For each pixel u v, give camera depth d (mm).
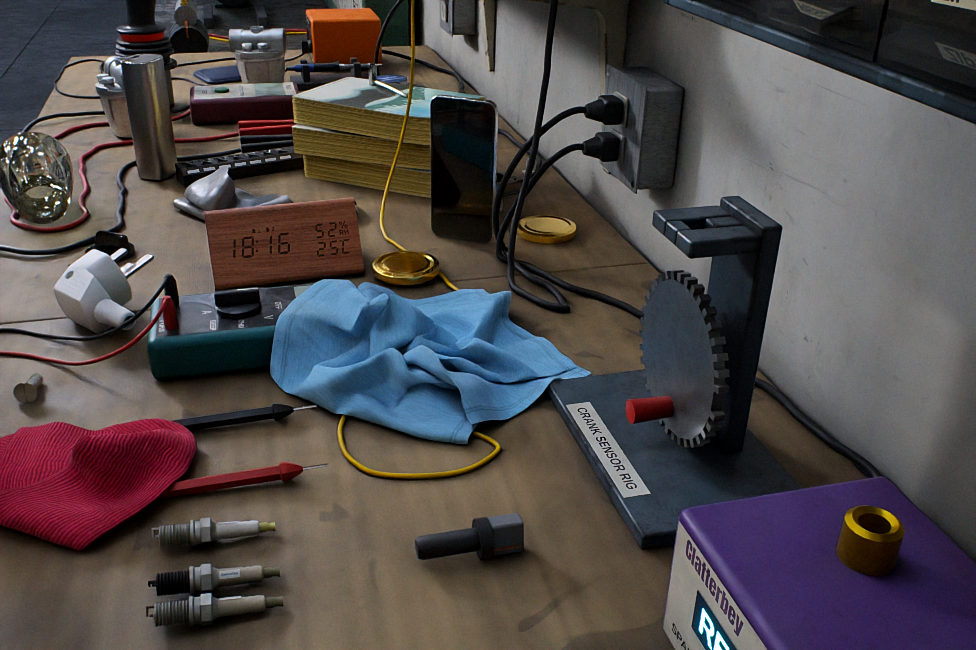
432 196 1054
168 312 772
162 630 543
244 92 1476
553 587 580
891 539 448
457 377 737
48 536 598
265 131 1394
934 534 485
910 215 633
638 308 923
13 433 693
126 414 740
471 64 1733
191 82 1689
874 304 680
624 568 597
